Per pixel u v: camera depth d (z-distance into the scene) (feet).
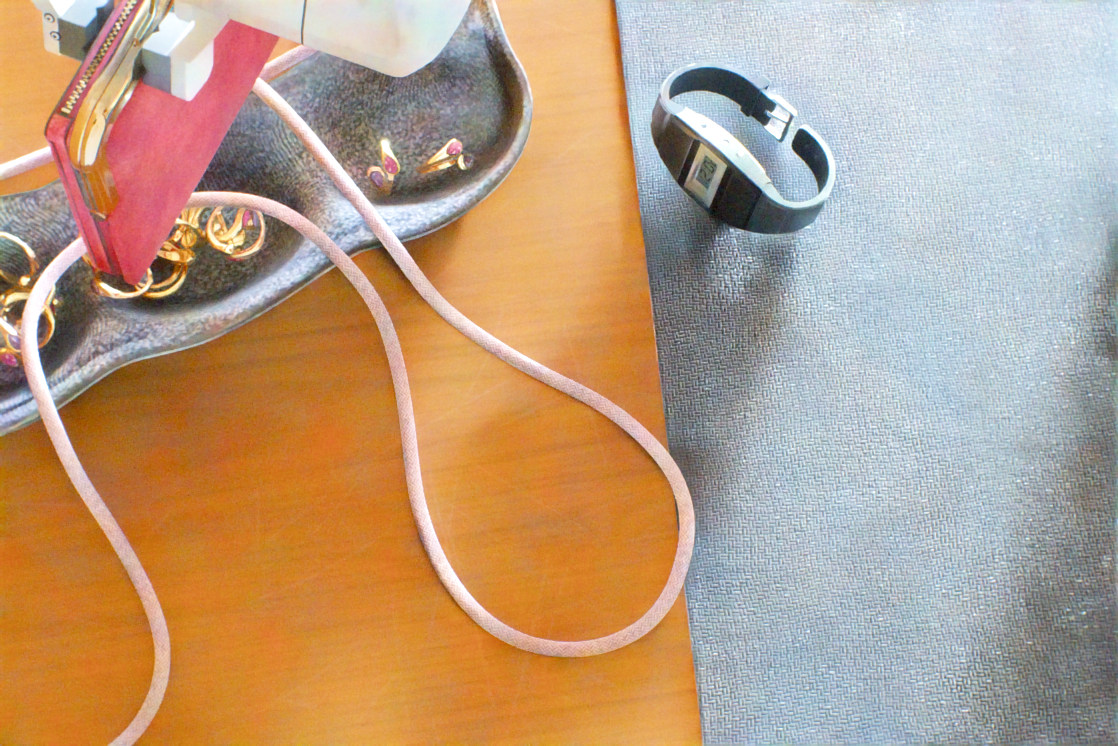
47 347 2.712
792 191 2.812
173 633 2.609
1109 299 2.761
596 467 2.685
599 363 2.733
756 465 2.682
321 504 2.667
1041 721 2.572
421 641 2.608
